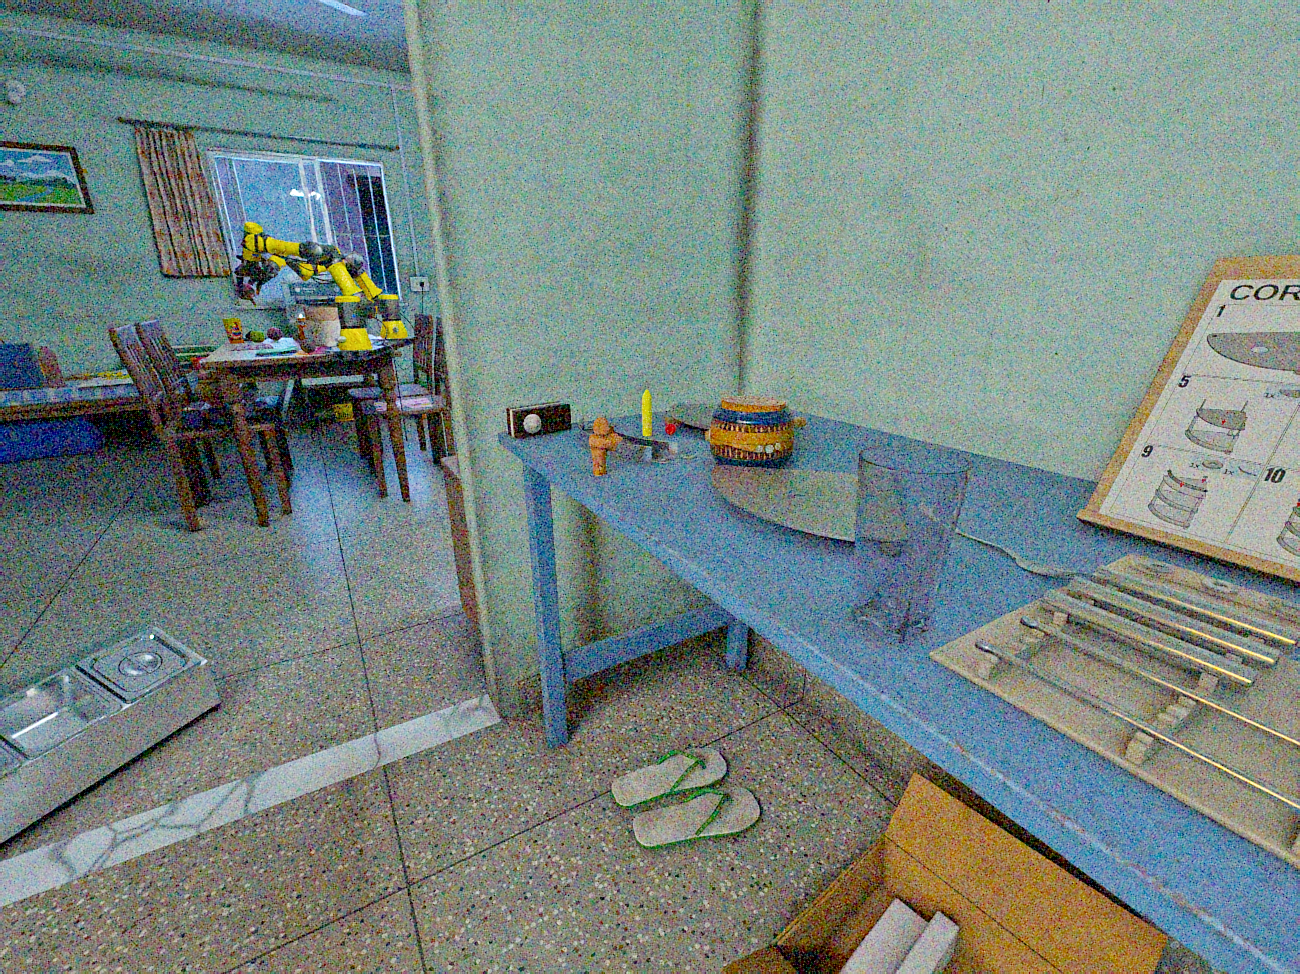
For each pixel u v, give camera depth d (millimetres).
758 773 1282
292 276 4431
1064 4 786
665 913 997
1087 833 301
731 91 1280
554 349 1241
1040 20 813
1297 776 328
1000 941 874
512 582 1350
